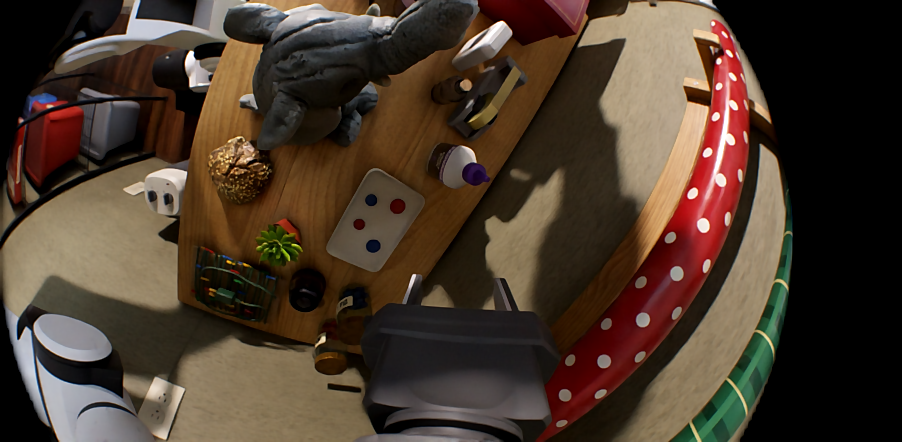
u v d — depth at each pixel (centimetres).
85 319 23.2
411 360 10.3
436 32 11.3
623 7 20.7
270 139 18.6
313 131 24.3
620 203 21.6
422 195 43.5
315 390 48.0
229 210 37.6
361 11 26.8
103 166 54.3
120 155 66.6
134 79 61.6
